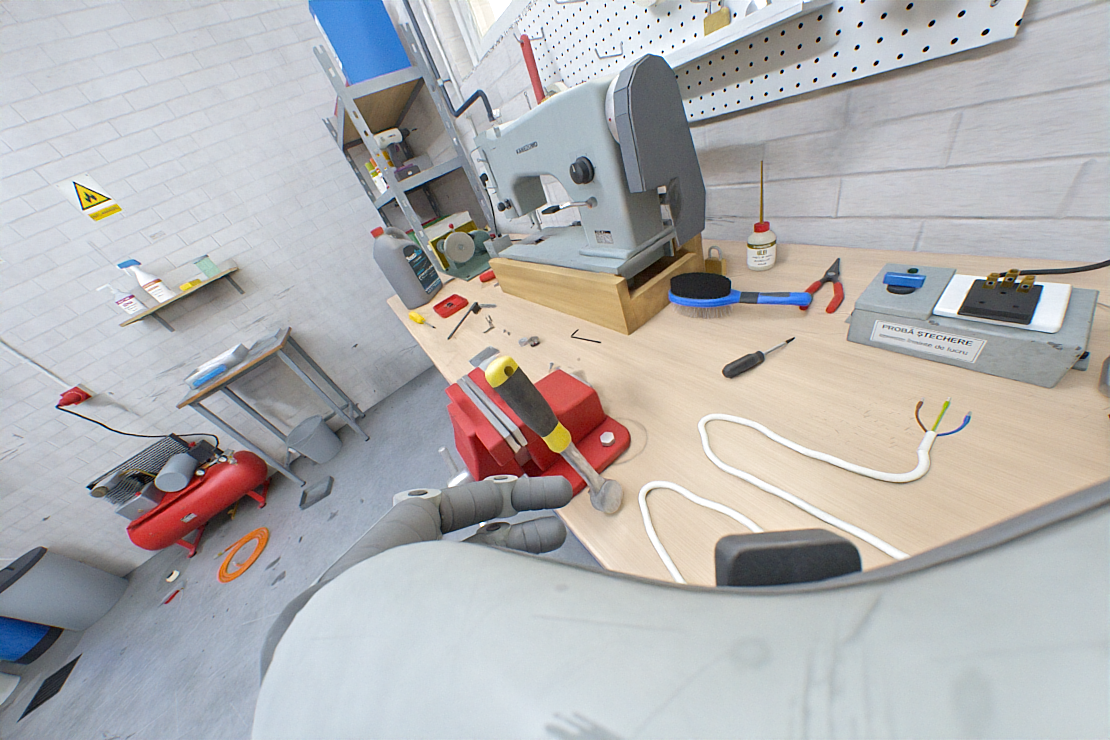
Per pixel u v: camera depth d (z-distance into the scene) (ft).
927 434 0.875
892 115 1.394
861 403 1.044
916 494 0.793
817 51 1.413
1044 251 1.257
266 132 5.448
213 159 5.181
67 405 4.834
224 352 5.938
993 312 0.880
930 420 0.918
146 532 5.539
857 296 1.444
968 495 0.747
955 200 1.390
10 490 4.982
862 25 1.257
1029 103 1.087
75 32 3.934
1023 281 0.883
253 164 5.503
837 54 1.368
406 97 5.046
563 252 2.239
